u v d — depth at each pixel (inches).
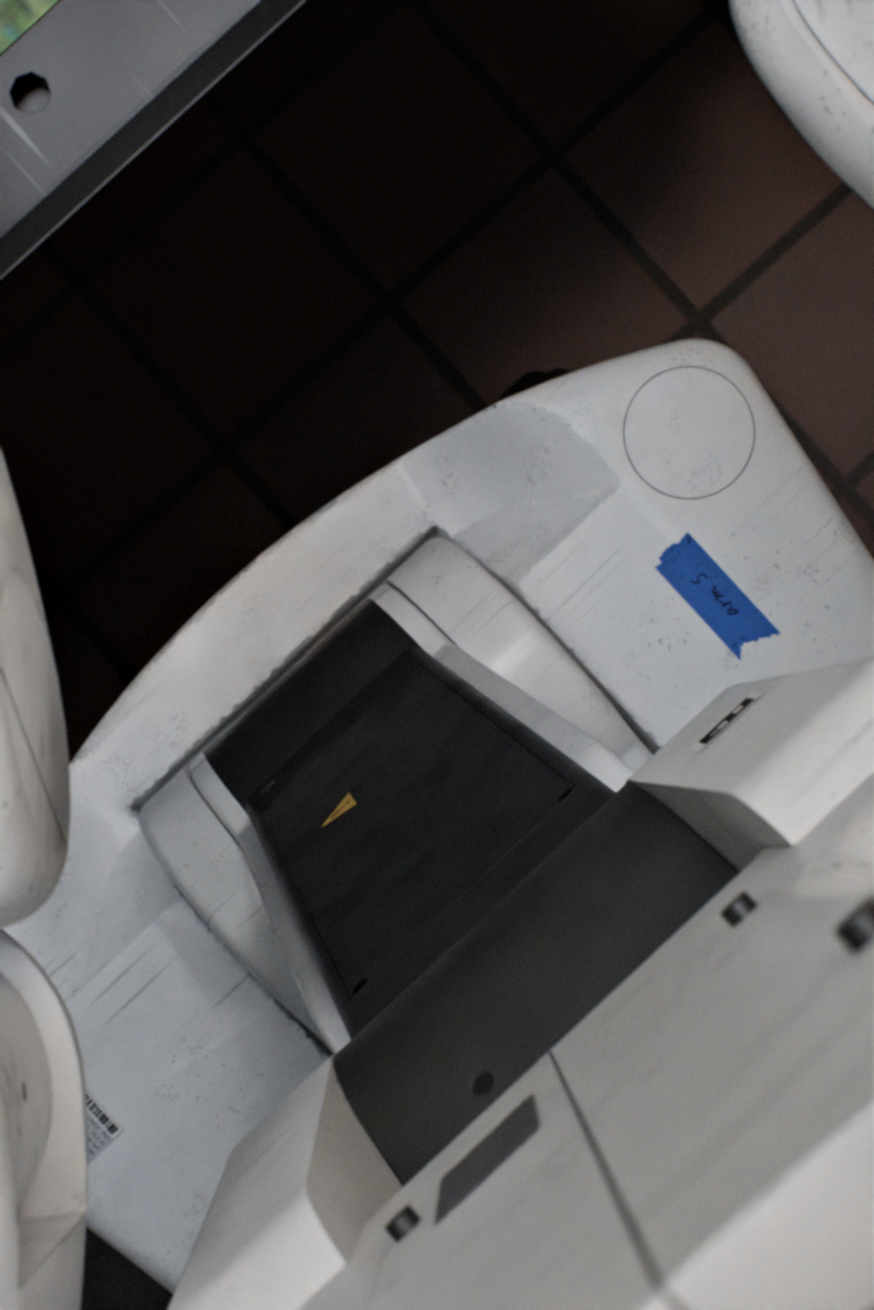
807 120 15.48
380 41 51.45
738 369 36.64
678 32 51.46
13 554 14.03
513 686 28.67
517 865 22.08
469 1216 10.29
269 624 38.66
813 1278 5.53
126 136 23.28
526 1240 8.18
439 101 51.44
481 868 22.82
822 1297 5.52
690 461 36.47
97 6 22.92
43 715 14.23
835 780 13.38
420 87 51.45
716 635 36.45
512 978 18.35
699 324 51.41
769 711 16.02
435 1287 9.10
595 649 36.45
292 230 51.42
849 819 12.13
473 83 51.45
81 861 38.09
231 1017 36.41
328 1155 15.75
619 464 36.47
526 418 36.80
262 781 33.54
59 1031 15.13
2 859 12.96
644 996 12.68
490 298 51.41
